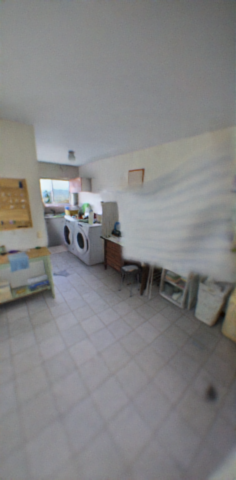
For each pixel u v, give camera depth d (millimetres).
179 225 615
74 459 869
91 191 4357
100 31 690
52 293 2290
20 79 1027
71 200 5097
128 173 3052
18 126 1728
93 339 1701
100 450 913
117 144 2453
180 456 892
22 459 850
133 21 638
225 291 1812
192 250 607
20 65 902
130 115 1509
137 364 1458
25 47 777
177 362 1484
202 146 1906
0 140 1667
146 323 1949
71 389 1235
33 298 2311
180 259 653
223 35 669
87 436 973
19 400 1138
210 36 680
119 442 952
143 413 1104
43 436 958
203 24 629
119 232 2982
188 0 543
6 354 1479
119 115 1519
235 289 1742
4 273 2087
